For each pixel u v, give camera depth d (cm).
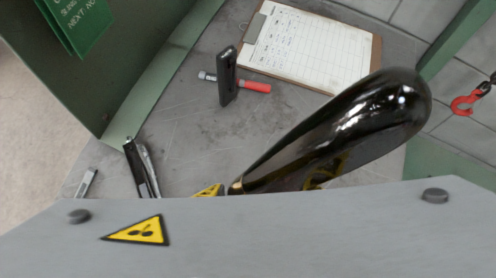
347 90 9.3
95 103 42.7
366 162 9.9
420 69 72.5
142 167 40.7
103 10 29.8
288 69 55.9
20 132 137.3
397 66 8.3
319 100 53.8
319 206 6.0
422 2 60.1
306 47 58.6
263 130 50.6
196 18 60.3
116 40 41.5
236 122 50.9
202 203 6.7
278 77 55.0
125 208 6.6
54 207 6.6
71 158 133.5
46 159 132.2
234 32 59.8
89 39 29.7
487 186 90.9
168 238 5.0
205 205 6.6
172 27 57.4
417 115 7.7
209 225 5.5
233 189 14.8
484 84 57.4
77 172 45.4
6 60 158.4
